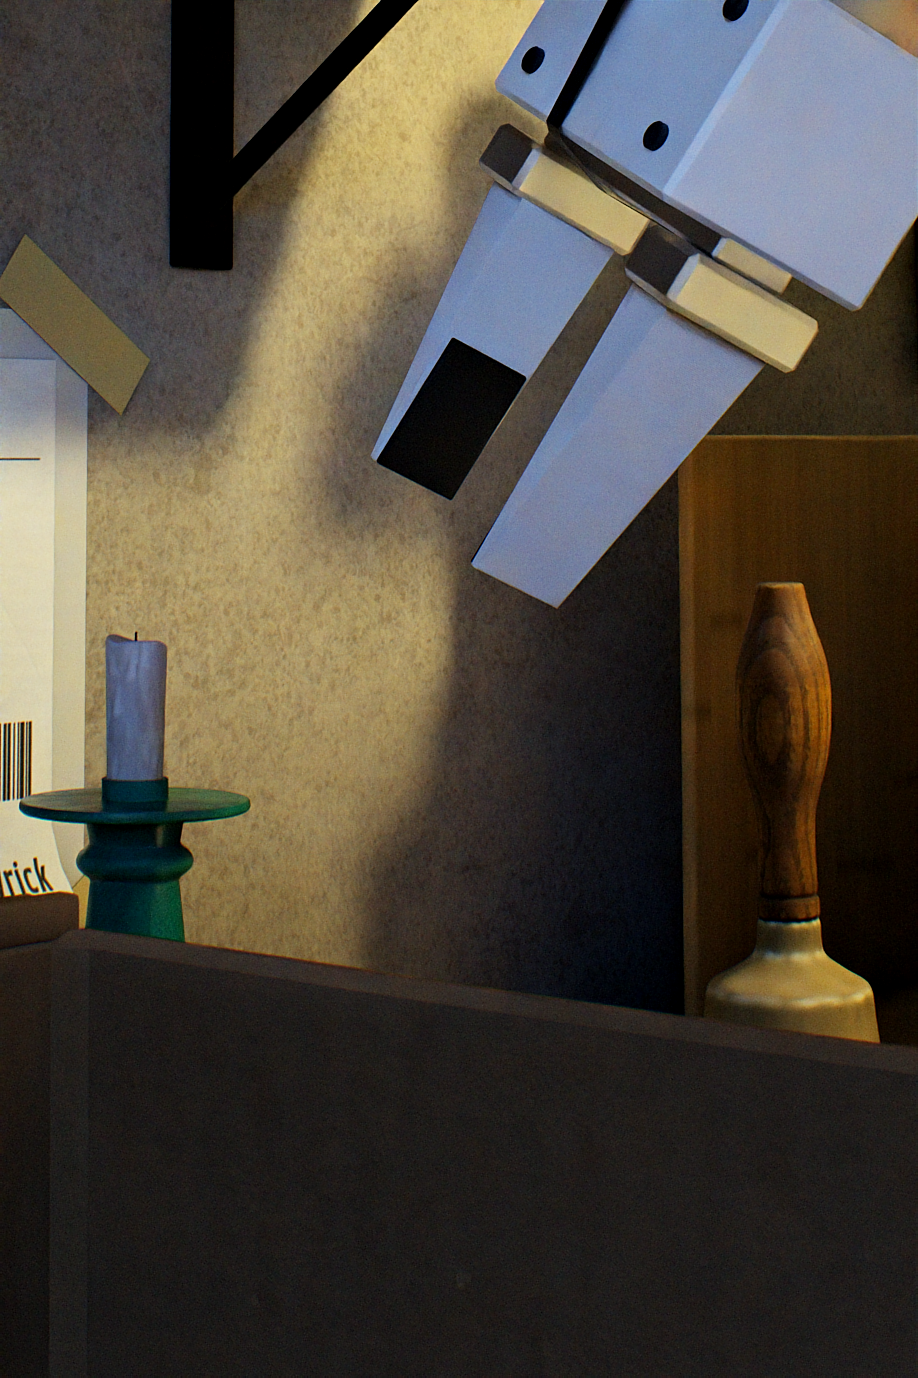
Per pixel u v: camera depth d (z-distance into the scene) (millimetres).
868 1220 259
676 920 1023
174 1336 313
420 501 942
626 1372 274
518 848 962
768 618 772
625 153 580
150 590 848
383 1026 298
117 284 851
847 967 980
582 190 637
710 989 762
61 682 817
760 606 775
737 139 564
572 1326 279
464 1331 287
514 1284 284
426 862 927
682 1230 272
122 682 622
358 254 931
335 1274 299
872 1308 258
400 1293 293
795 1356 262
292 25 918
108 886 614
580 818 988
